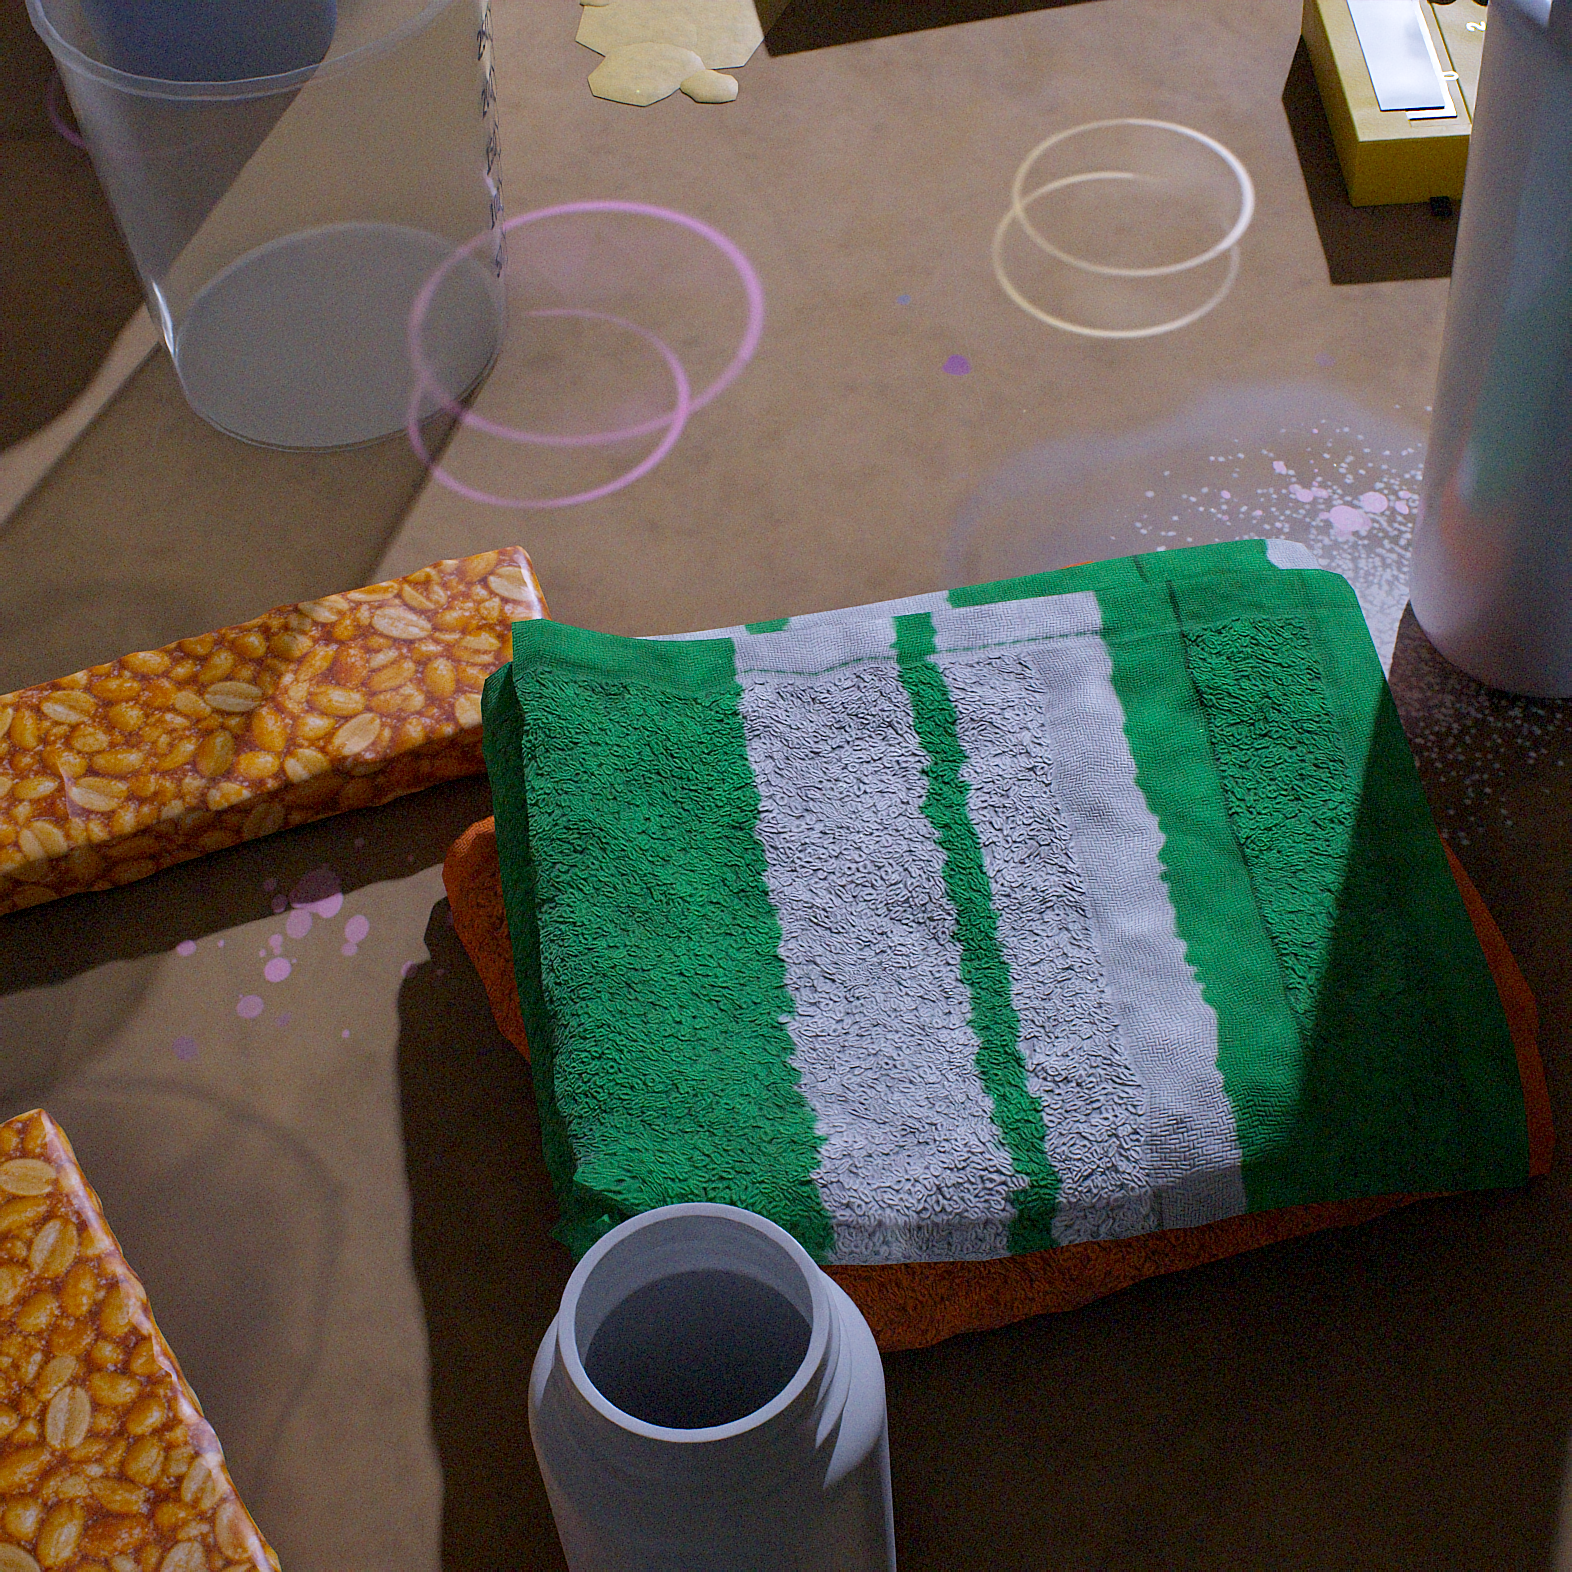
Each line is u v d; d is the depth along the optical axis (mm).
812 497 588
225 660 551
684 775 504
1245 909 480
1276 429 593
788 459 595
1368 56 636
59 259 647
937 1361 470
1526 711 545
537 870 488
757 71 672
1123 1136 451
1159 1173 449
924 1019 472
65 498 601
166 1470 449
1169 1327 472
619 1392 432
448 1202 493
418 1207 493
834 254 632
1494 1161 454
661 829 495
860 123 659
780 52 676
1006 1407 465
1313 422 593
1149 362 606
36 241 651
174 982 524
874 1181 446
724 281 629
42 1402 458
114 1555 441
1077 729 508
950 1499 455
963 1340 472
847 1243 443
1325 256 624
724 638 525
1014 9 681
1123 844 492
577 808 492
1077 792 500
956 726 510
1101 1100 456
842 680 518
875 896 489
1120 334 611
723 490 591
